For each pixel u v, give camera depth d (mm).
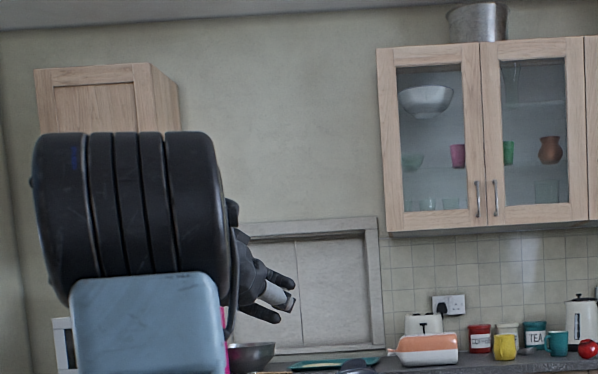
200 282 447
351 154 3136
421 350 2696
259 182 3151
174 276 441
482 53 2775
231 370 2894
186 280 443
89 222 416
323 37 3074
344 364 1218
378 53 2775
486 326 3102
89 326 428
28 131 3124
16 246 3175
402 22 3066
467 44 2771
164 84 2933
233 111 3113
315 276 3300
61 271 422
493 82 2789
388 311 3214
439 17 3064
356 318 3324
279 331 3332
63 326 2790
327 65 3089
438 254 3182
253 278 1017
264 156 3137
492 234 3171
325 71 3092
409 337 2702
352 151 3134
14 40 3076
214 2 2902
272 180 3150
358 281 3303
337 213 3168
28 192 3157
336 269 3296
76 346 433
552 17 3064
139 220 423
